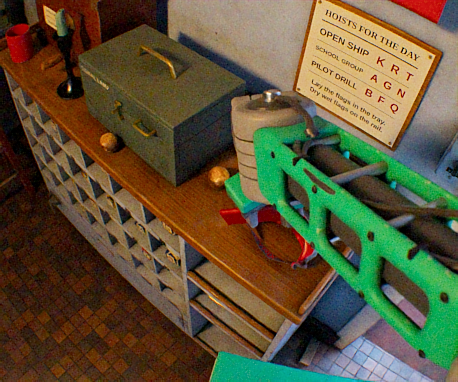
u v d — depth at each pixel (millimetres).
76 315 1451
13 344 1288
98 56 810
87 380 1272
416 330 186
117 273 1621
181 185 827
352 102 818
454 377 139
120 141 885
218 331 1438
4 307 1387
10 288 1454
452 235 196
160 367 1375
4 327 1326
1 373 1184
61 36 845
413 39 651
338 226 249
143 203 804
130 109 764
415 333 184
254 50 921
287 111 318
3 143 1506
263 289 696
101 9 832
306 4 760
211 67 825
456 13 580
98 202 1122
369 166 263
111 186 954
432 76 678
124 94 748
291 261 743
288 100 326
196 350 1450
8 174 1860
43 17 1045
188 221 771
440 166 727
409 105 733
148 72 789
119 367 1341
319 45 788
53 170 1346
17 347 1284
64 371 1273
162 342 1449
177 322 1395
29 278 1511
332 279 727
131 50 837
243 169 348
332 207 233
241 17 886
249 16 869
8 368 1209
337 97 836
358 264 1132
